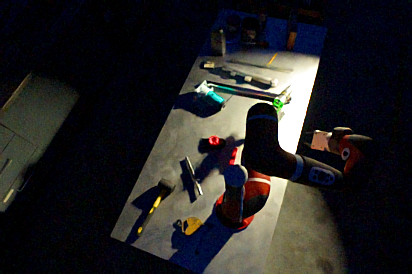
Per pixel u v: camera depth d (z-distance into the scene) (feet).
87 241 7.696
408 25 9.942
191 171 5.243
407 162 7.830
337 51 9.731
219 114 5.819
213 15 11.052
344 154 3.410
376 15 10.283
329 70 9.416
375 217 7.285
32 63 6.770
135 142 8.901
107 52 9.259
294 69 6.141
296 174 2.849
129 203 5.172
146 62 10.308
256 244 4.667
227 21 6.580
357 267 6.830
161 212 5.046
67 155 8.923
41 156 7.855
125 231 4.957
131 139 8.961
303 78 6.017
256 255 4.594
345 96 8.927
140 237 4.889
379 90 8.908
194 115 5.864
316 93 9.073
